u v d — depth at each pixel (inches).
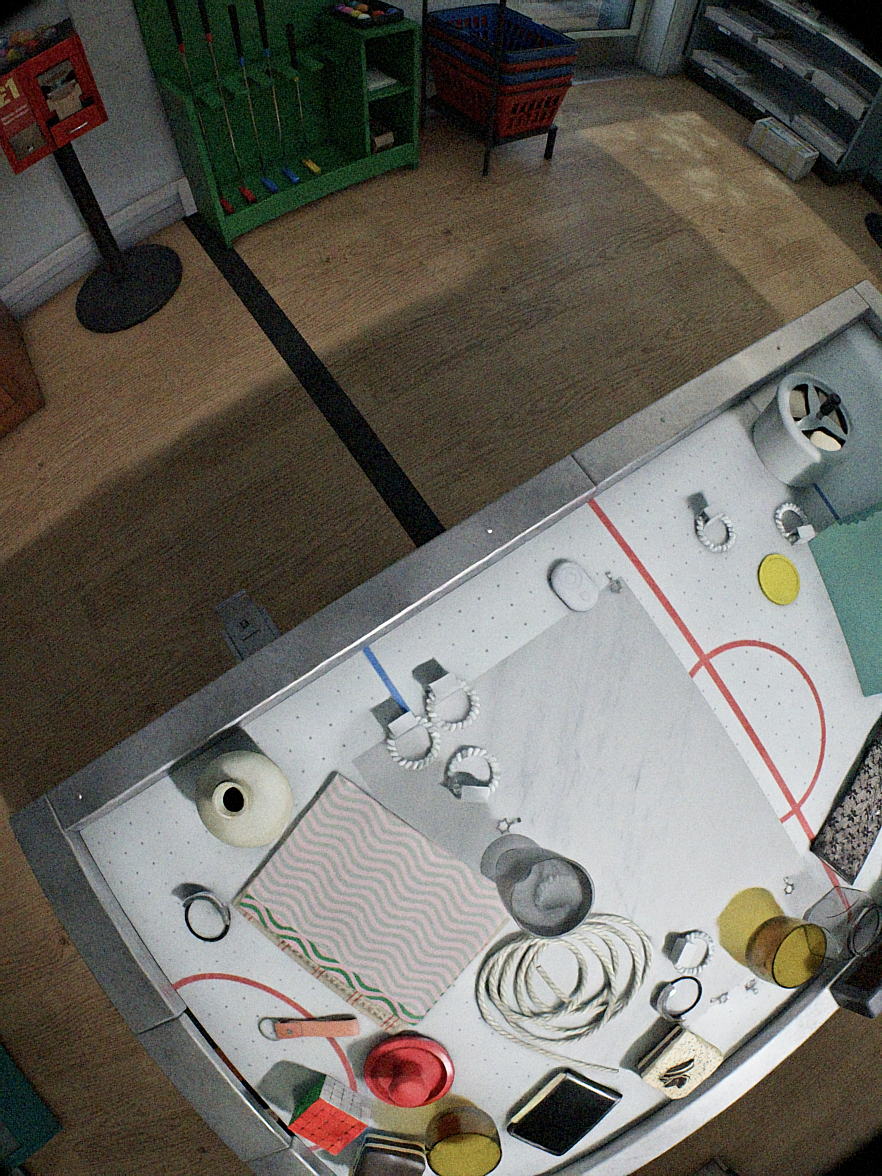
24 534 60.20
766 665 26.71
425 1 53.85
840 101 62.03
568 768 25.55
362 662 26.69
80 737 54.78
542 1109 20.77
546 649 26.86
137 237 70.73
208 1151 43.05
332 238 70.65
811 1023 20.60
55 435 63.38
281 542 59.98
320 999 22.85
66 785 23.70
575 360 65.81
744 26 65.47
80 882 22.59
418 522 60.35
